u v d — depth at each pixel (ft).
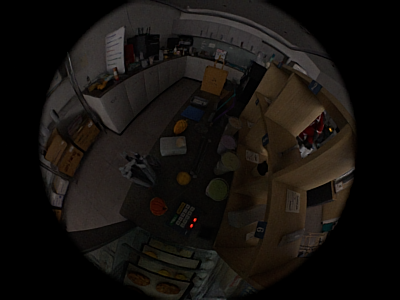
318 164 0.369
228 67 7.371
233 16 3.691
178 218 1.158
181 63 7.384
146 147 4.841
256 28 3.899
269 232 0.483
